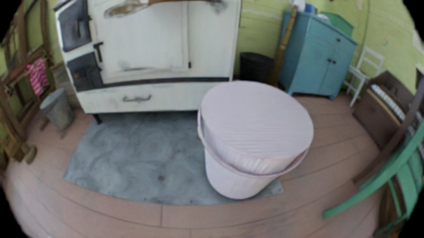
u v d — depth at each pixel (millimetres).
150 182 478
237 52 1131
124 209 368
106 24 334
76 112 778
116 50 414
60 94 527
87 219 274
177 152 609
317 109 967
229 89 403
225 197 456
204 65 524
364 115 779
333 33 655
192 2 359
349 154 578
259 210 412
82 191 361
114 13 315
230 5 374
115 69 465
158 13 357
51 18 423
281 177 519
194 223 374
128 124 726
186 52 470
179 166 552
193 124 761
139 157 564
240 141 248
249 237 332
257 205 429
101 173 460
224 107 329
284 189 473
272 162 238
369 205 262
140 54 446
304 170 537
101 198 372
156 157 576
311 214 361
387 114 471
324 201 392
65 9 203
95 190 388
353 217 267
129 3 307
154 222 356
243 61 877
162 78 542
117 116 775
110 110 610
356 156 555
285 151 230
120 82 524
